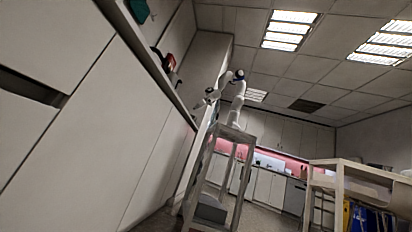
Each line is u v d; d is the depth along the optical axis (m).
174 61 1.755
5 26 0.215
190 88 1.879
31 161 0.288
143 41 0.462
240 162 3.421
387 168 1.628
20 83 0.276
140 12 1.107
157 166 0.880
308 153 3.557
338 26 1.604
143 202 0.832
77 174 0.391
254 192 3.168
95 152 0.426
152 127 0.698
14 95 0.242
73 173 0.379
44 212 0.337
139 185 0.732
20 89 0.278
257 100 3.775
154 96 0.641
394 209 1.312
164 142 0.881
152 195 0.931
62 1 0.267
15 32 0.225
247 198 3.133
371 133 2.739
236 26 2.009
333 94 2.611
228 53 2.166
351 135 3.171
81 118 0.359
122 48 0.417
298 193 3.054
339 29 1.628
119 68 0.425
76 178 0.391
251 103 3.990
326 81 2.385
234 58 2.598
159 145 0.826
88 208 0.459
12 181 0.269
